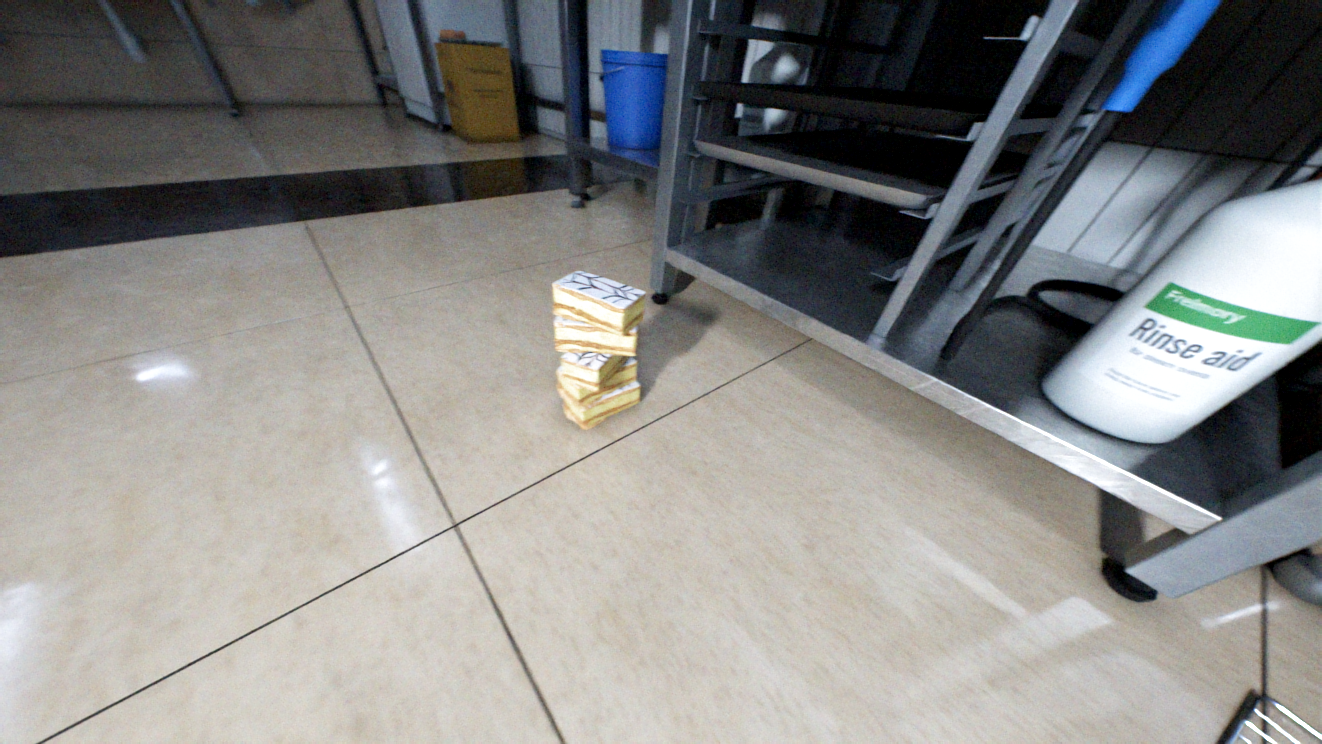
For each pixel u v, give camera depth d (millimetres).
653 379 667
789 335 803
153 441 509
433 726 314
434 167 1687
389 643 355
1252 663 384
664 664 355
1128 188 841
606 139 1273
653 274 833
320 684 330
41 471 466
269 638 352
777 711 334
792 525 470
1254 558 343
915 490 521
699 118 654
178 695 319
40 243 921
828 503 497
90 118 2048
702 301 894
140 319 713
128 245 940
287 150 1765
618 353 505
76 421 527
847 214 1028
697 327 806
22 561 389
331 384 611
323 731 308
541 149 2123
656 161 1052
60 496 444
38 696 314
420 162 1740
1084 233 914
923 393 507
